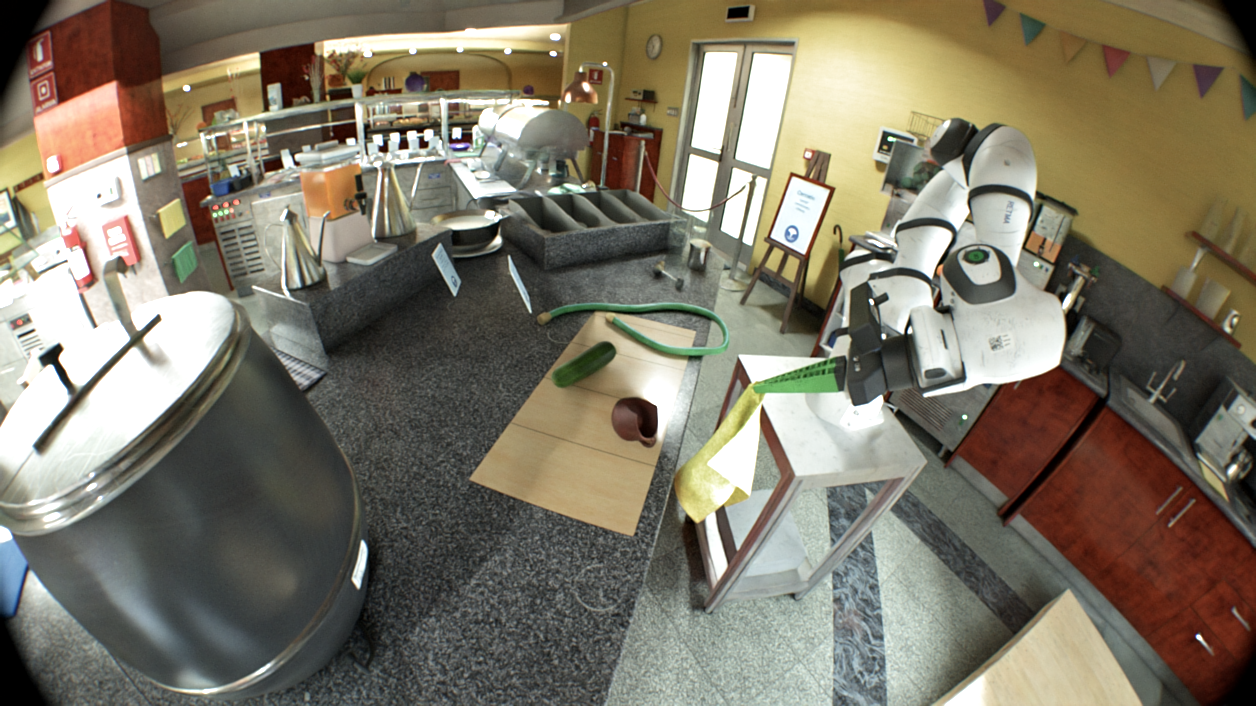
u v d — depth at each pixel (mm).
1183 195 788
